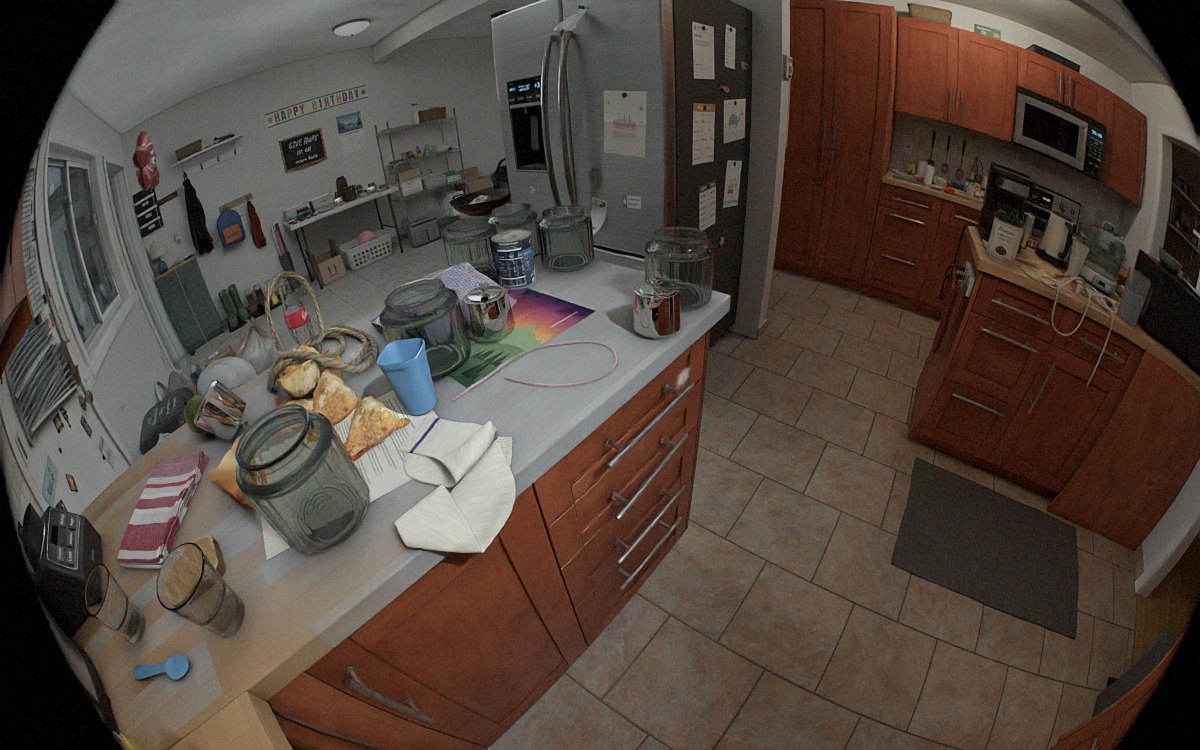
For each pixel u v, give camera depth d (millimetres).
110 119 976
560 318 781
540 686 838
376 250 4027
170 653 215
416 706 459
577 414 562
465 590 514
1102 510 944
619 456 637
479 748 709
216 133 2374
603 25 1167
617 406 617
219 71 1810
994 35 1435
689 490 1144
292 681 296
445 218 5003
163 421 1026
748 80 1597
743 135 1727
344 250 3961
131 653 177
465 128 4689
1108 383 842
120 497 379
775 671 971
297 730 283
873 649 963
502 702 724
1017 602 917
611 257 1725
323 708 336
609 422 657
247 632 279
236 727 185
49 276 435
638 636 1104
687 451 1007
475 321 697
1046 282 935
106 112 828
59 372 477
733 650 1044
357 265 3946
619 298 840
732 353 2288
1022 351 1095
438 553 414
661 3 1015
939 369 1429
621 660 1044
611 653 1063
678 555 1329
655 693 956
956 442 1427
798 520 1398
